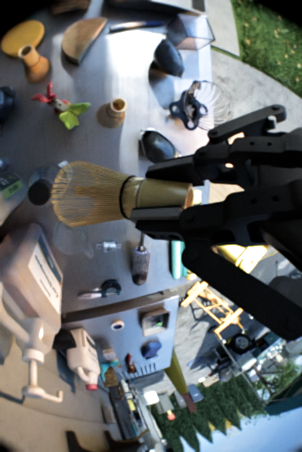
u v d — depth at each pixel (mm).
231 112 1203
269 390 7432
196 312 2491
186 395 1441
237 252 1546
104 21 159
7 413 126
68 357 476
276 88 1157
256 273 2632
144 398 4420
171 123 367
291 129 71
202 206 80
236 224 68
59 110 226
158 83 304
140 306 645
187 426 5392
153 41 235
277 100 1240
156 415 6072
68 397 402
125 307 640
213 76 987
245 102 1180
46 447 140
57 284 382
